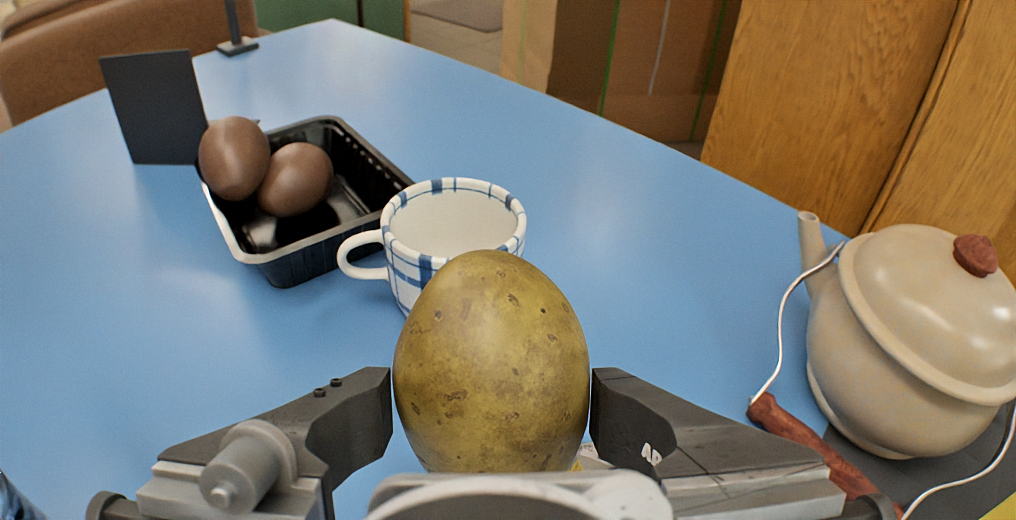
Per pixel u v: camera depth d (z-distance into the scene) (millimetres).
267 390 299
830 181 658
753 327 359
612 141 569
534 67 1950
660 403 142
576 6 1663
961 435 218
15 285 346
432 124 579
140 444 259
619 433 153
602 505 76
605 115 1973
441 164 511
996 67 330
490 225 358
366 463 154
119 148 529
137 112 456
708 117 2099
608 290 383
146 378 295
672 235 440
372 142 541
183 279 368
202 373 303
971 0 327
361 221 351
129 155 515
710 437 118
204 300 352
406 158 517
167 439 264
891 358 234
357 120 582
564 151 544
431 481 80
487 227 361
